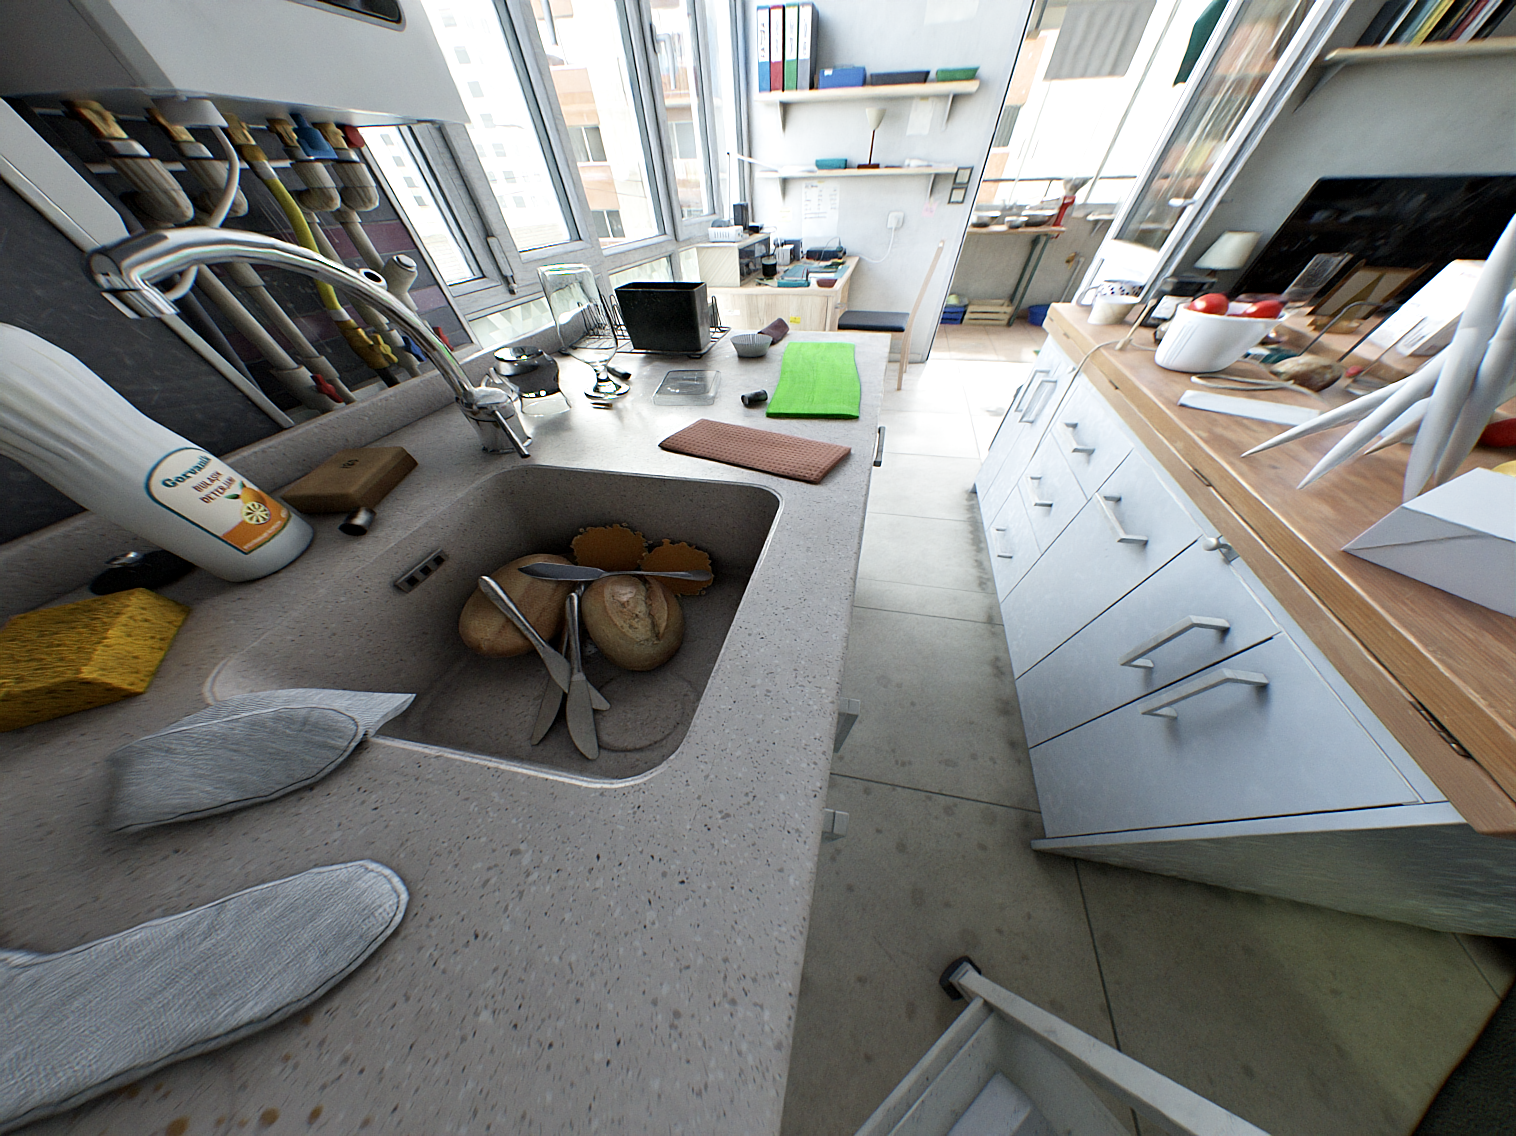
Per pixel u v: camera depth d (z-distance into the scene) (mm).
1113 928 787
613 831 212
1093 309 1096
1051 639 961
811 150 2351
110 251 244
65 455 257
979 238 3672
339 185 704
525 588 450
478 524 471
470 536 463
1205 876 755
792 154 2378
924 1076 547
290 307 674
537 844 209
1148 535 722
